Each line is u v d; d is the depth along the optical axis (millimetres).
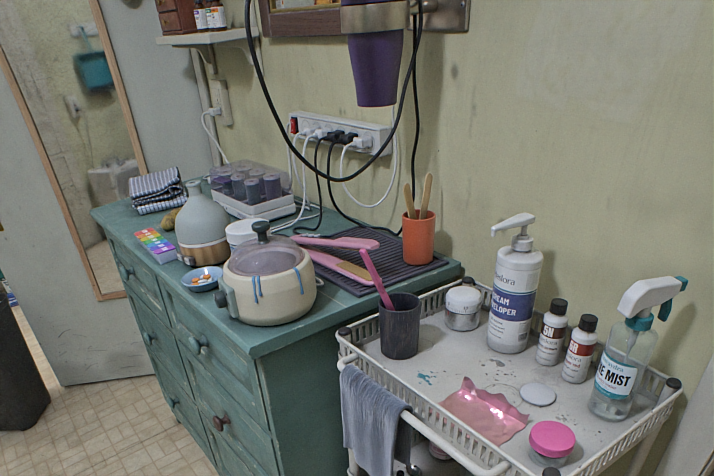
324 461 1035
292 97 1105
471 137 776
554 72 620
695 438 685
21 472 1839
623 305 575
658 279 565
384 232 1043
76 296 1903
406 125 875
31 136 1486
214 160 1574
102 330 2021
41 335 2010
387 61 678
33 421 2020
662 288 557
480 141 766
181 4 1096
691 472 717
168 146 1555
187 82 1431
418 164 900
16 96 1409
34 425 2038
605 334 752
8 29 1310
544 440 616
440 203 905
